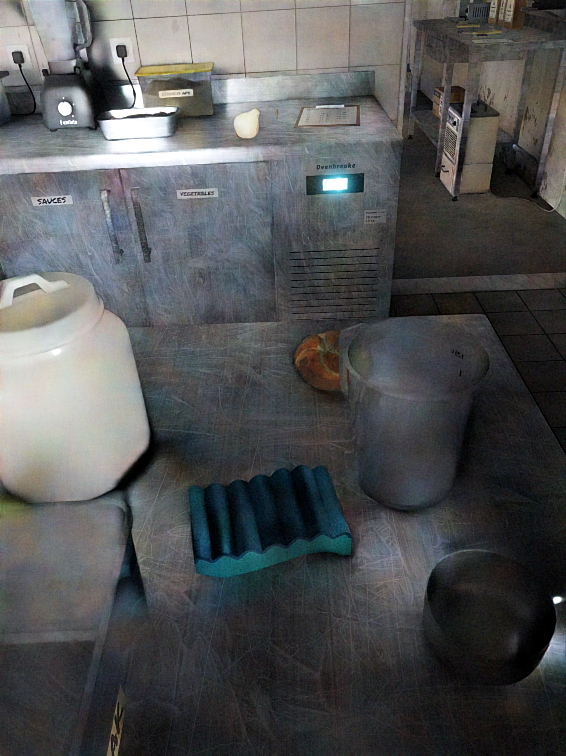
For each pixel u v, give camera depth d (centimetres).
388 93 228.3
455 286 285.1
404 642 46.0
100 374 54.1
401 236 339.6
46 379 51.7
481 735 40.3
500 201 377.5
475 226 345.8
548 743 39.7
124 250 194.3
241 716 42.2
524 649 44.8
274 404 71.7
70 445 55.4
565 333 245.9
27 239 192.6
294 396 72.8
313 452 64.3
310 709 42.3
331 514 53.0
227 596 50.3
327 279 200.3
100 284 201.9
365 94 226.9
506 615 47.2
